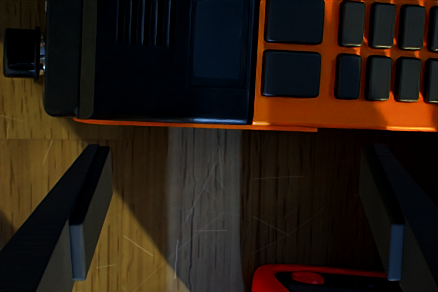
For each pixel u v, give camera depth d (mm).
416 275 120
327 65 246
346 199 291
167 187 280
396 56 250
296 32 241
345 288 269
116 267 280
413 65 249
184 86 236
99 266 279
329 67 247
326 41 246
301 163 287
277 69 241
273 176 286
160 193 280
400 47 249
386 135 291
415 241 121
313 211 290
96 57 230
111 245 279
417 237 121
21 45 238
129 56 232
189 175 281
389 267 130
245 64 238
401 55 251
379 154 152
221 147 282
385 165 147
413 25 248
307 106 247
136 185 279
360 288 271
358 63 246
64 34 232
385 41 247
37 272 112
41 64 241
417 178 295
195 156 281
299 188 288
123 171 277
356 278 282
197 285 286
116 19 230
